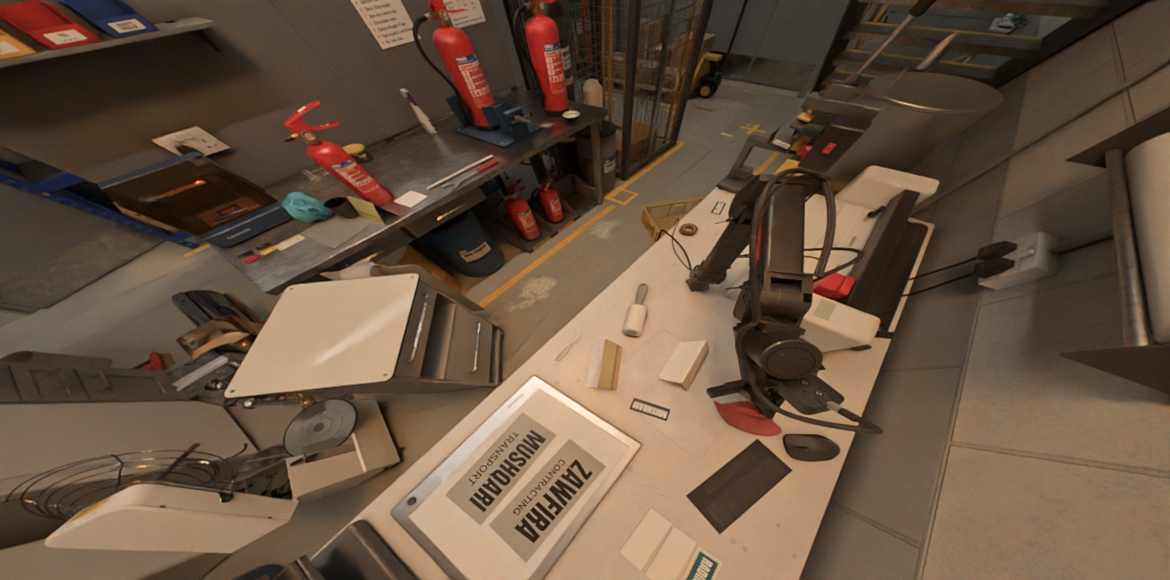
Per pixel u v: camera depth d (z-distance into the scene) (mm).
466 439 569
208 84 924
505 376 1512
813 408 279
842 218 812
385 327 771
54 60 733
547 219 2049
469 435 575
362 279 870
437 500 512
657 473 542
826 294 595
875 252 621
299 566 396
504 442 561
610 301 769
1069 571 270
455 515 499
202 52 880
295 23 973
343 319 790
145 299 1891
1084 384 355
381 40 1154
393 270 961
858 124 666
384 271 961
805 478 530
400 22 1162
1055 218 565
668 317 735
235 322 1300
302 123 823
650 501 518
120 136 869
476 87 1216
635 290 787
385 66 1217
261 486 914
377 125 1330
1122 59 748
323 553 463
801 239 346
